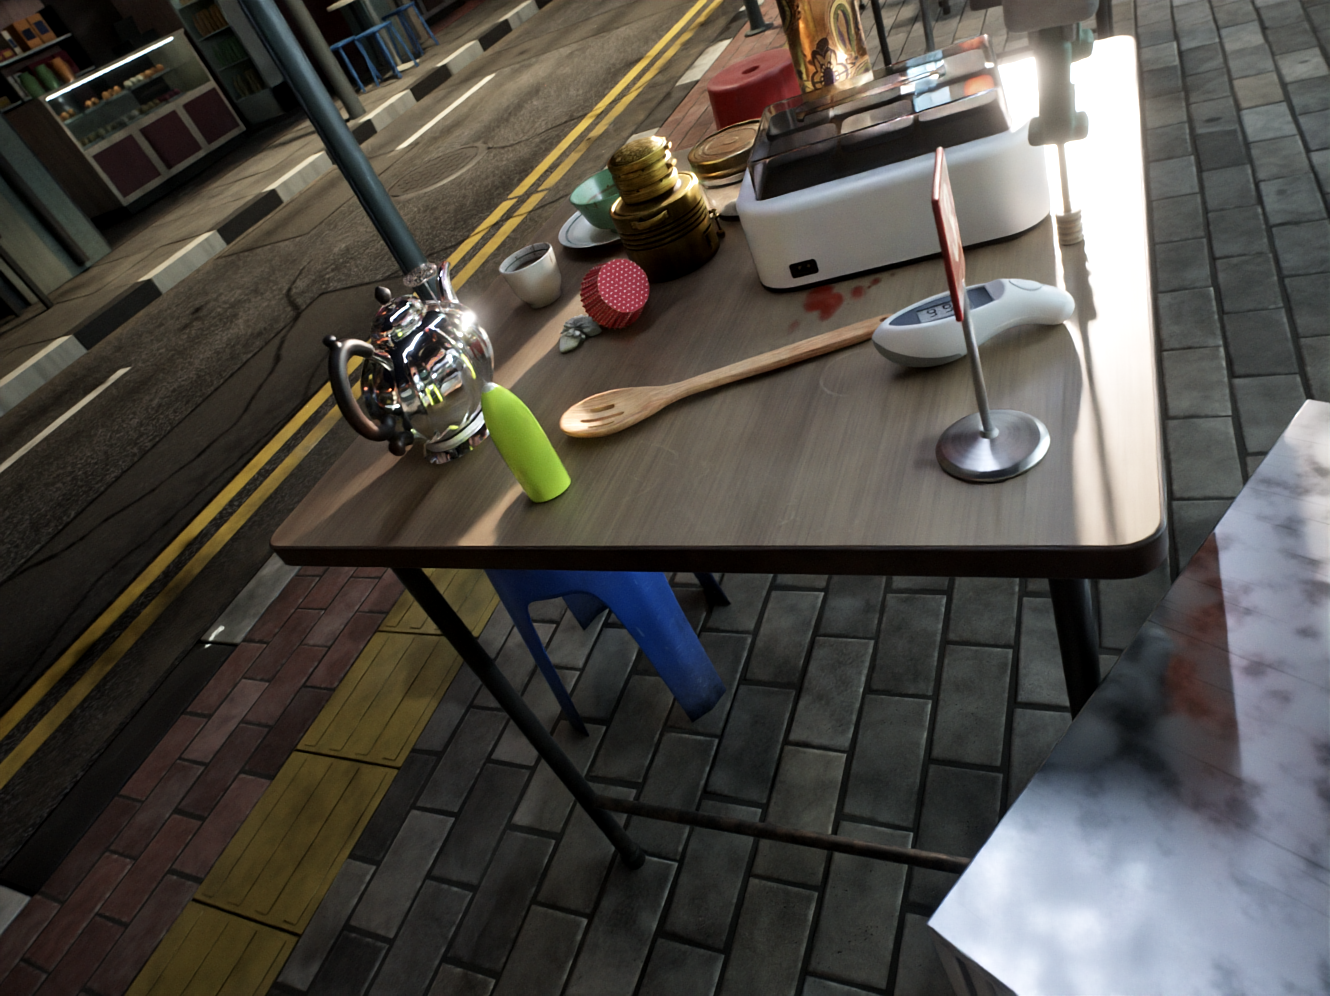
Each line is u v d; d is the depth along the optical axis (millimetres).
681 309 876
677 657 1358
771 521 585
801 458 624
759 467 635
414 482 811
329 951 1351
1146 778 548
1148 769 552
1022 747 1184
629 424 726
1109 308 623
